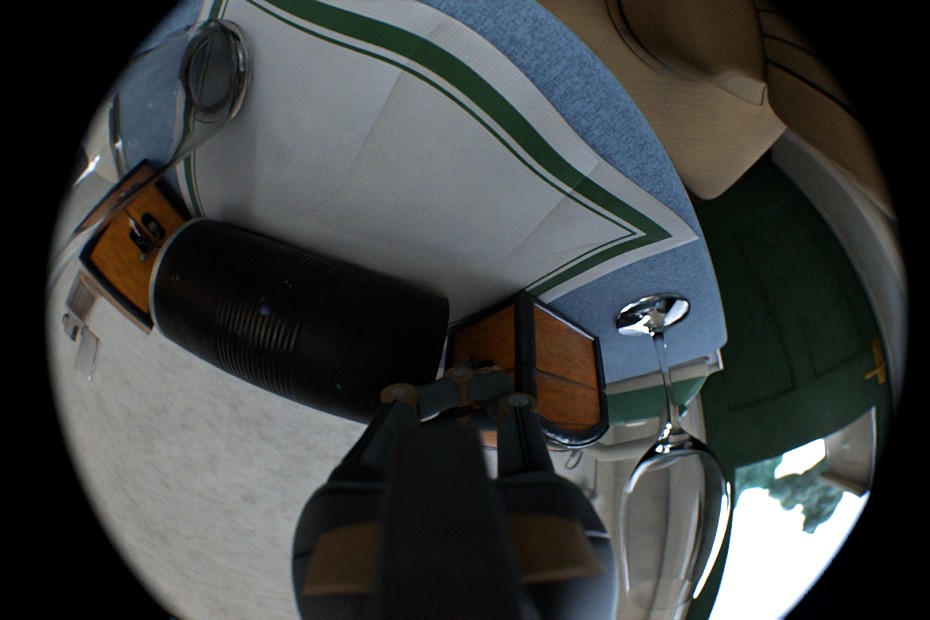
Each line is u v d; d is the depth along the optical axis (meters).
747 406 0.491
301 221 0.137
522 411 0.096
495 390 0.108
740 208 0.662
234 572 0.096
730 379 0.584
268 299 0.104
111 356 0.082
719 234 0.743
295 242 0.154
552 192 0.110
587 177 0.100
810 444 0.231
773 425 0.382
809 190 0.320
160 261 0.074
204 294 0.089
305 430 0.248
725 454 0.488
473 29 0.052
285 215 0.131
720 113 0.106
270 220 0.135
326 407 0.124
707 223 0.802
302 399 0.119
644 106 0.133
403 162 0.103
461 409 0.115
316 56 0.055
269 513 0.174
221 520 0.128
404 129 0.089
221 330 0.094
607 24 0.083
